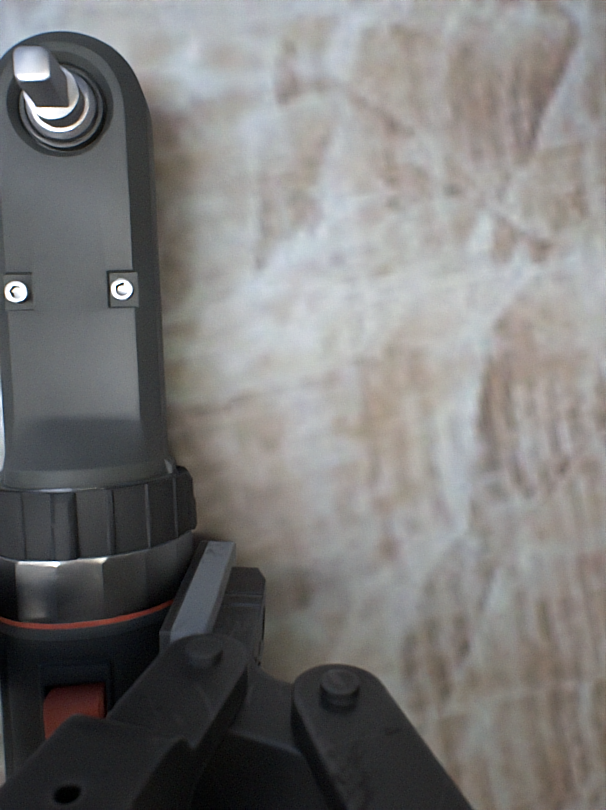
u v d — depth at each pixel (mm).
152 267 117
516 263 146
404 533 146
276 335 142
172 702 77
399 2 142
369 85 142
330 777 66
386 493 146
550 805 152
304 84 141
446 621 148
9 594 106
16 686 109
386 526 146
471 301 146
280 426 143
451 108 144
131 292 113
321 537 145
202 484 142
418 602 147
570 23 145
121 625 107
